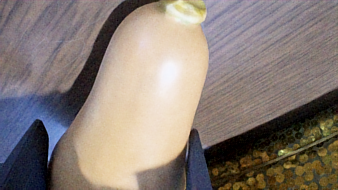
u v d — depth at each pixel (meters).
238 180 0.170
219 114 0.156
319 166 0.140
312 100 0.164
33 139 0.096
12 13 0.073
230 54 0.111
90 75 0.107
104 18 0.084
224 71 0.120
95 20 0.084
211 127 0.169
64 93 0.113
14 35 0.081
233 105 0.149
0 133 0.133
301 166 0.147
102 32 0.089
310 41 0.111
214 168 0.209
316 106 0.174
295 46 0.113
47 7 0.075
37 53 0.090
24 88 0.105
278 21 0.098
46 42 0.087
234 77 0.126
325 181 0.134
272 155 0.185
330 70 0.136
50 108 0.121
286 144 0.182
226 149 0.211
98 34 0.089
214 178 0.205
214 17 0.092
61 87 0.110
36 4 0.073
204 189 0.080
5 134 0.135
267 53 0.114
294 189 0.143
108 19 0.085
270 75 0.130
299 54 0.118
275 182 0.153
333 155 0.138
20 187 0.086
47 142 0.108
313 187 0.137
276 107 0.162
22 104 0.114
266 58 0.117
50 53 0.092
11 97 0.108
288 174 0.150
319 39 0.111
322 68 0.132
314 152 0.147
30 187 0.093
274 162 0.165
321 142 0.152
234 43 0.105
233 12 0.091
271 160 0.184
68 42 0.089
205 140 0.186
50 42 0.087
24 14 0.075
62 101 0.118
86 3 0.077
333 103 0.176
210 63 0.114
